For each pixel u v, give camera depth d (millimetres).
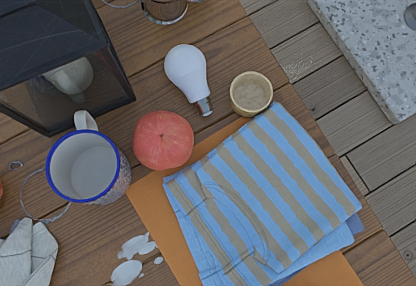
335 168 616
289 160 588
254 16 1479
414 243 1325
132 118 629
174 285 581
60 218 598
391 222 1338
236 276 569
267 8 1485
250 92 632
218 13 665
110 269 585
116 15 663
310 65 1443
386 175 1368
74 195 566
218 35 657
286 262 551
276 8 1486
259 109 590
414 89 1360
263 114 594
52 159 527
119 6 665
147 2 622
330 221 565
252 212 584
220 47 653
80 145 576
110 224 597
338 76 1436
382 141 1391
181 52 588
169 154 549
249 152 587
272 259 558
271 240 571
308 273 585
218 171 582
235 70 645
